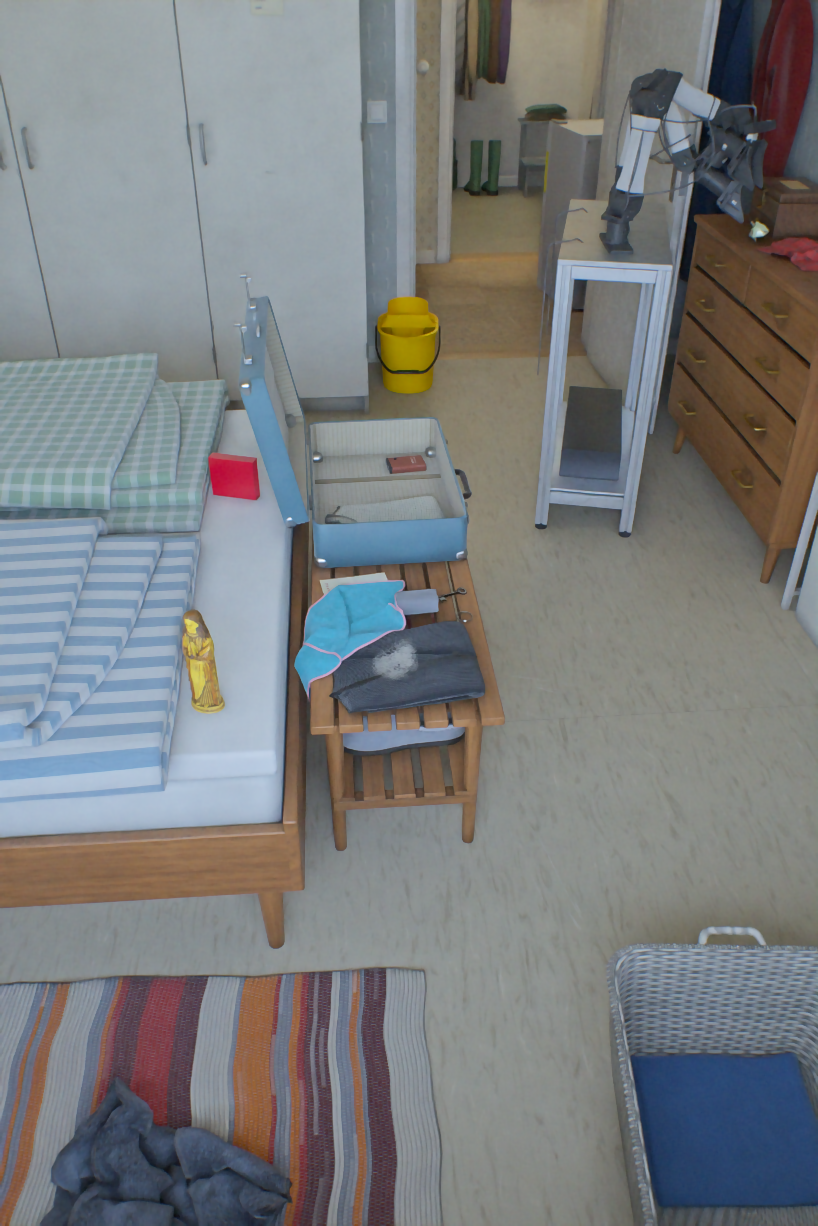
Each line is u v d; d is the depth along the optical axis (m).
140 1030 1.736
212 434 2.421
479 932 1.915
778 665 2.610
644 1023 1.674
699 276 3.232
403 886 2.008
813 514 2.633
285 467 2.020
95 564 1.869
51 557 1.831
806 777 2.264
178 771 1.580
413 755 2.327
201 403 2.578
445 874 2.033
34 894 1.685
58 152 3.281
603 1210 1.493
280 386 2.481
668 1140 1.566
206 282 3.597
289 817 1.636
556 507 3.322
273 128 3.292
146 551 1.906
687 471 3.543
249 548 2.090
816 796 2.214
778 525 2.768
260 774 1.600
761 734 2.386
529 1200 1.506
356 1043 1.717
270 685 1.712
